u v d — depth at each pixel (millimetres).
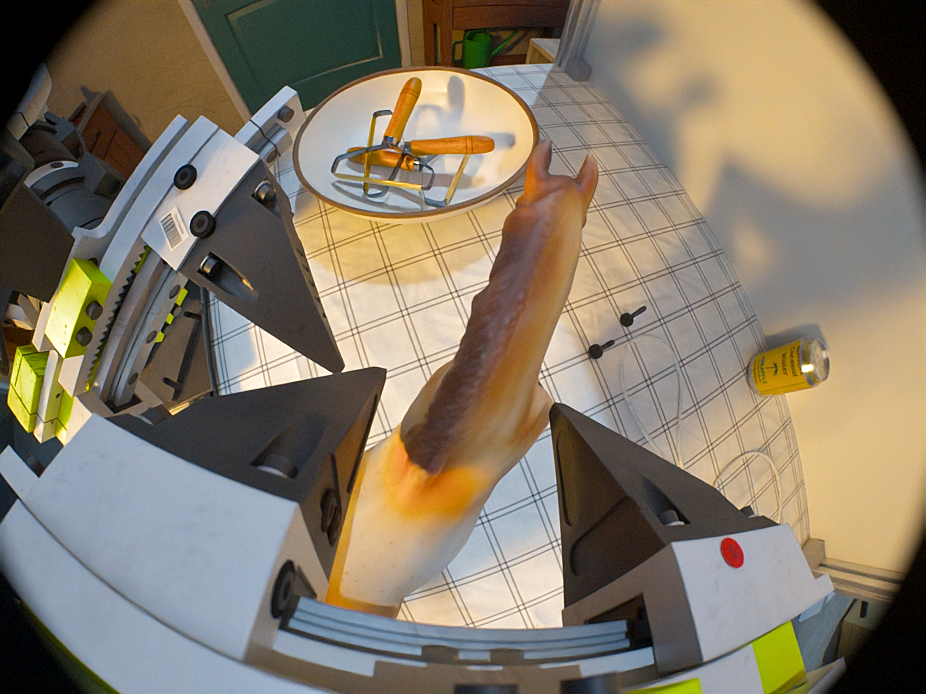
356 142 411
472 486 82
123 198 62
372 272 374
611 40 373
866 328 185
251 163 73
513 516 313
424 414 82
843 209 174
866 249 160
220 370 343
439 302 366
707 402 343
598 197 410
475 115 414
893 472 141
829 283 229
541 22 1128
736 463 324
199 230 71
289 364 347
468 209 327
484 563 301
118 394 80
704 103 298
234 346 350
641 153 441
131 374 83
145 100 883
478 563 301
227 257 80
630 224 401
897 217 104
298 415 58
